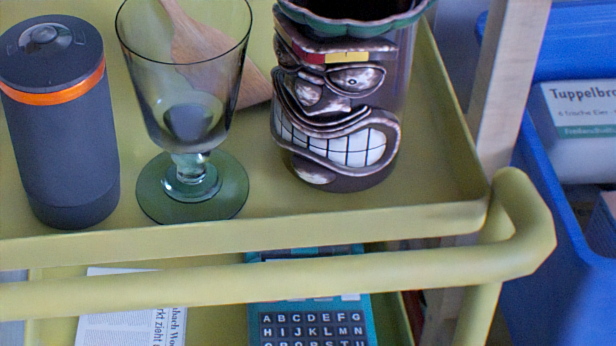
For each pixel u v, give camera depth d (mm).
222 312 930
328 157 626
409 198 650
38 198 634
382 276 540
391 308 917
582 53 947
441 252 545
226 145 696
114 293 544
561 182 881
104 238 614
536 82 969
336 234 620
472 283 544
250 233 616
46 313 547
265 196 660
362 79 572
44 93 562
